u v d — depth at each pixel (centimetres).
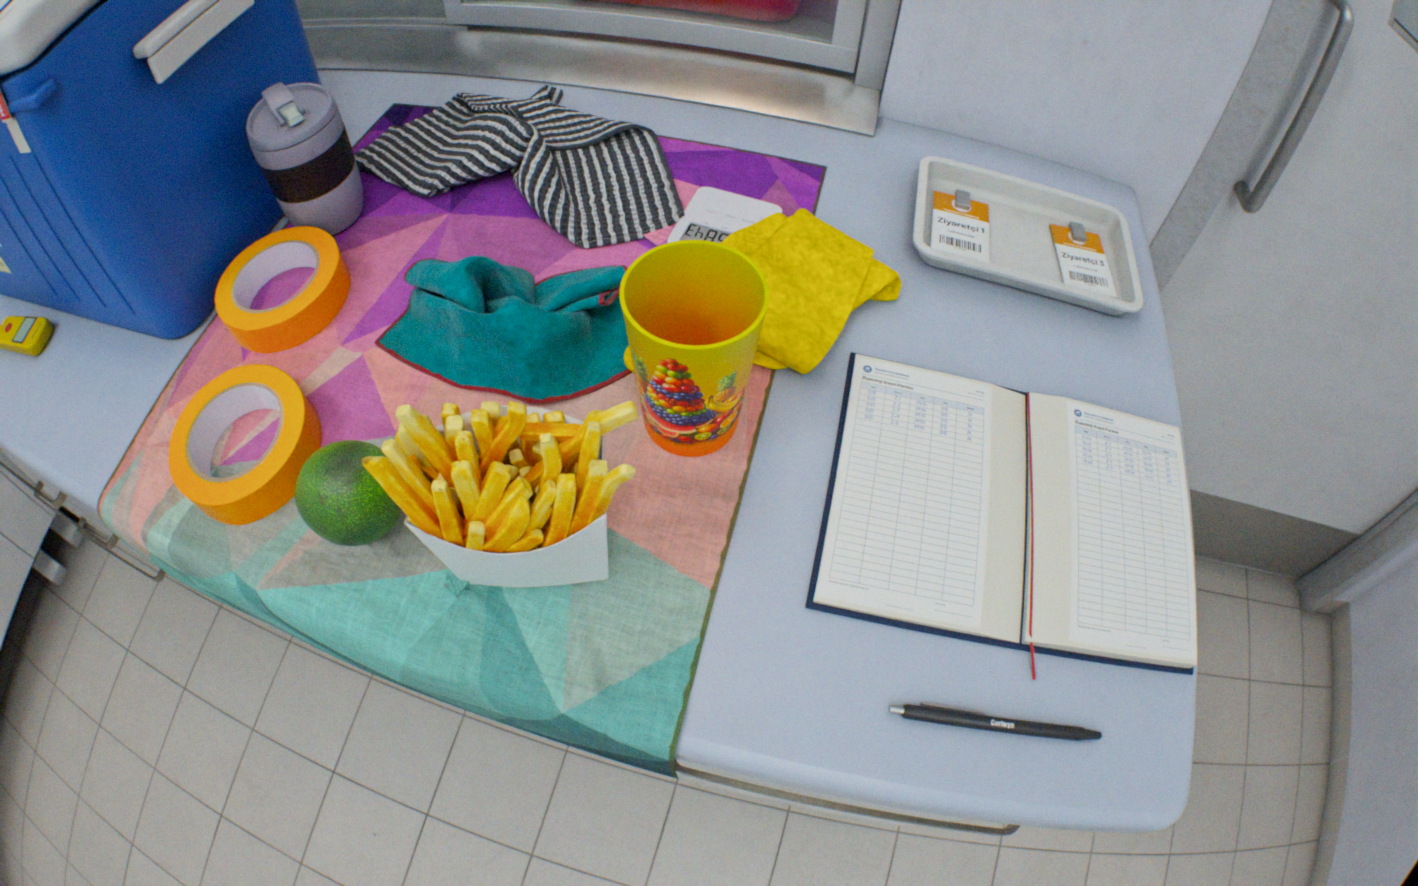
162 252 46.1
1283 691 116.4
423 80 73.6
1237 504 115.7
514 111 60.2
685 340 47.0
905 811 72.4
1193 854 99.2
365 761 111.8
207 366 50.5
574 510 34.8
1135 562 41.8
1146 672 38.7
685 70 71.6
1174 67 53.9
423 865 102.2
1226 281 79.0
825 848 106.6
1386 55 43.0
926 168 61.4
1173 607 39.9
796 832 108.3
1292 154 56.5
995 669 39.3
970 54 61.3
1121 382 51.6
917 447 47.1
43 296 52.2
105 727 107.0
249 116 49.1
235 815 102.4
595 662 39.3
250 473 41.9
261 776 107.6
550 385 48.3
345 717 116.0
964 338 53.5
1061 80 60.0
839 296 53.6
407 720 116.8
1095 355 53.0
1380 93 47.4
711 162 64.5
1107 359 52.8
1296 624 125.1
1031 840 105.4
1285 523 115.5
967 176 62.4
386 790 109.2
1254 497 112.6
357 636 39.5
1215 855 98.1
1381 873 58.0
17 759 95.9
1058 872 101.3
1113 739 36.4
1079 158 66.3
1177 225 67.7
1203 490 115.9
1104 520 43.5
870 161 65.6
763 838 107.8
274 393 45.5
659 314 44.1
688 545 43.6
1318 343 79.7
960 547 43.0
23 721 102.1
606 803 110.7
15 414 47.3
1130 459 46.2
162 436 46.7
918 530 43.7
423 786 110.3
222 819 101.4
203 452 44.7
